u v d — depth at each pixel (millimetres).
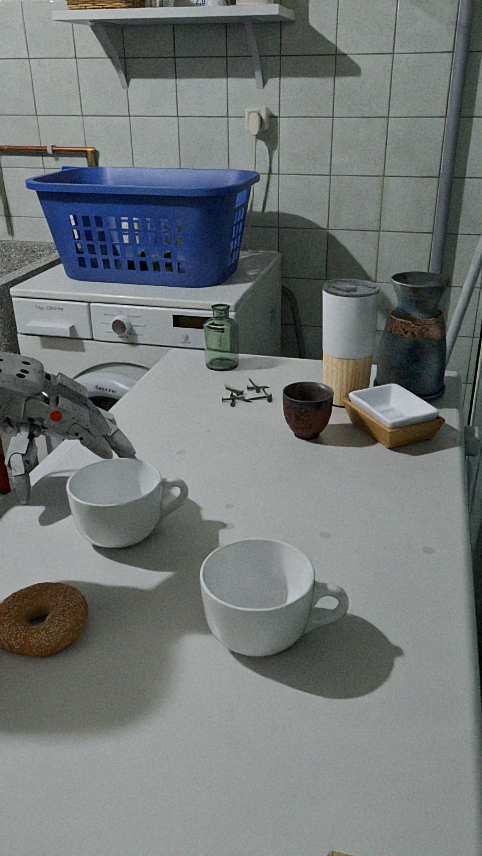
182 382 1217
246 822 497
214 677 616
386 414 1043
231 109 2010
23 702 594
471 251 2020
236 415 1095
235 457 973
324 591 629
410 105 1895
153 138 2099
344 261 2120
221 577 676
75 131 2148
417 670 622
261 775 530
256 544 679
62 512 853
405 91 1883
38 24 2039
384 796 514
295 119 1980
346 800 511
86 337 1783
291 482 912
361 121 1941
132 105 2072
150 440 1021
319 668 624
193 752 548
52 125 2157
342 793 516
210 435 1034
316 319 2222
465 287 1486
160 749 551
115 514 739
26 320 1804
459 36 1769
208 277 1760
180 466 952
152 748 552
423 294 1063
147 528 771
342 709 584
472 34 1792
